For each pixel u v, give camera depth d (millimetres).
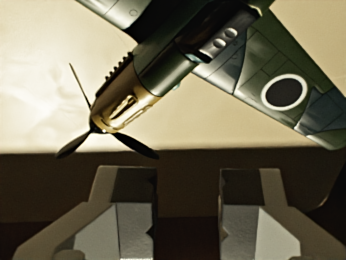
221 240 129
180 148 433
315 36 364
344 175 1724
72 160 430
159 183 463
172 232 543
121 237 129
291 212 120
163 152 434
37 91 374
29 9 326
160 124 410
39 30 338
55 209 475
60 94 378
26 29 336
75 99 382
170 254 521
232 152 443
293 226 115
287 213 120
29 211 473
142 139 420
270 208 121
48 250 109
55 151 420
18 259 107
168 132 417
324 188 493
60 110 389
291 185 485
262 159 454
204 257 521
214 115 409
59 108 387
